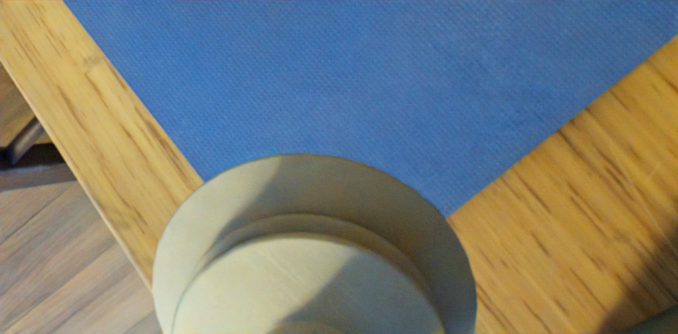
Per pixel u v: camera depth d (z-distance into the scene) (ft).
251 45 0.832
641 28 0.702
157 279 0.465
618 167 0.712
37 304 3.680
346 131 0.789
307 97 0.806
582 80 0.716
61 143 0.920
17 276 3.729
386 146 0.774
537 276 0.729
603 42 0.712
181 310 0.417
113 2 0.895
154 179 0.874
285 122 0.813
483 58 0.748
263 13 0.830
